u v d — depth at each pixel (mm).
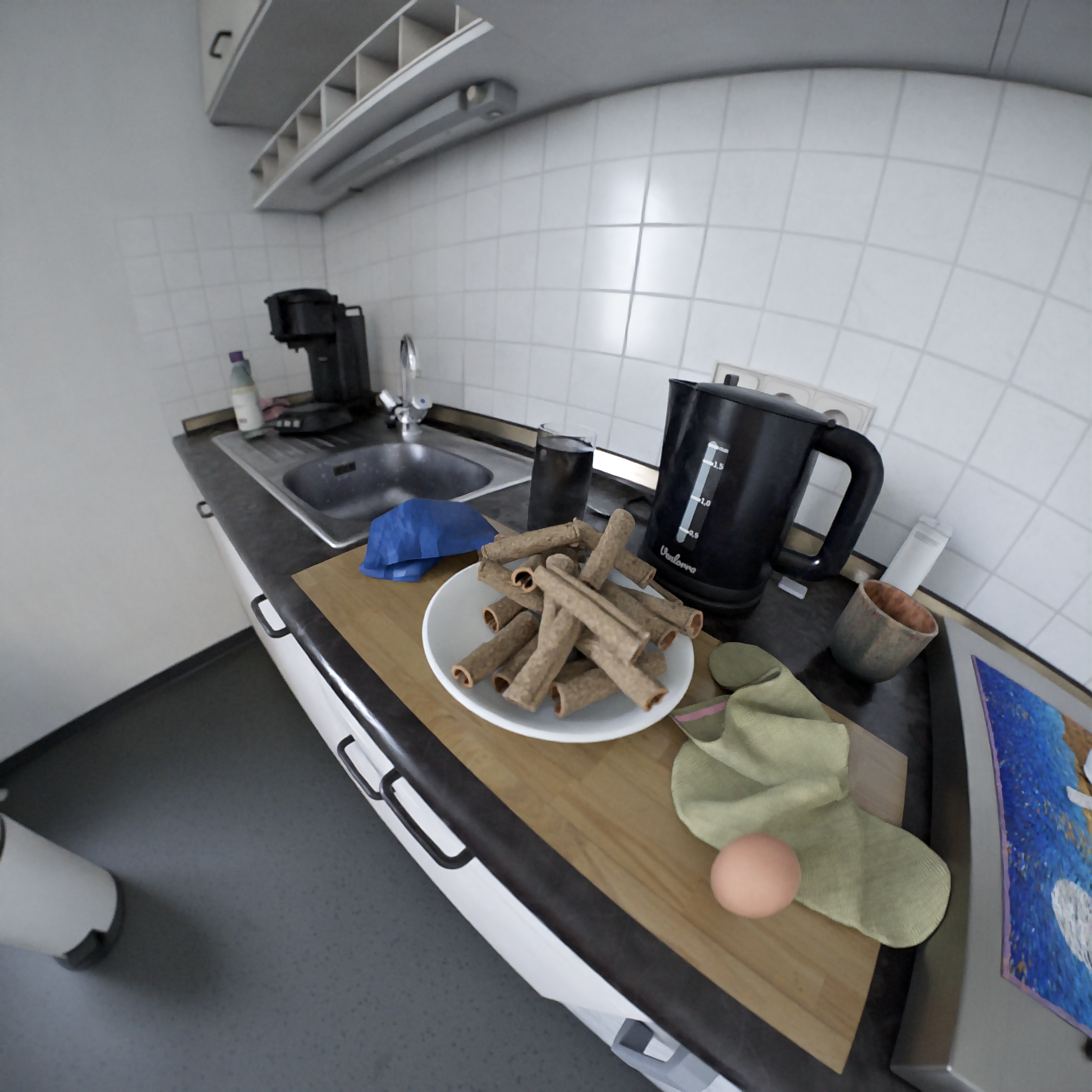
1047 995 78
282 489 587
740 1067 120
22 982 480
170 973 617
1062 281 147
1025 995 83
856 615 295
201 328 828
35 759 938
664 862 200
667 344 497
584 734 230
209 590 1261
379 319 913
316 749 1144
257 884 821
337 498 777
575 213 467
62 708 982
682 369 503
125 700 1160
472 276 658
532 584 304
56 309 547
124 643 1089
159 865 802
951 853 163
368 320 947
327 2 257
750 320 403
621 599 309
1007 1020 79
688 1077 171
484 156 491
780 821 200
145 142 457
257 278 851
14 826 505
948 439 303
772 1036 126
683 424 331
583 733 231
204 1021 561
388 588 384
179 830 886
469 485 729
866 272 282
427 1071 566
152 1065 462
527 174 470
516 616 318
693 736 250
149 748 1062
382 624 343
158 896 743
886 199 225
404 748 254
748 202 320
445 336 790
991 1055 71
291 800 1009
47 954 551
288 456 715
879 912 161
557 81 307
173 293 724
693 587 369
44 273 483
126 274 617
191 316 791
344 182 591
